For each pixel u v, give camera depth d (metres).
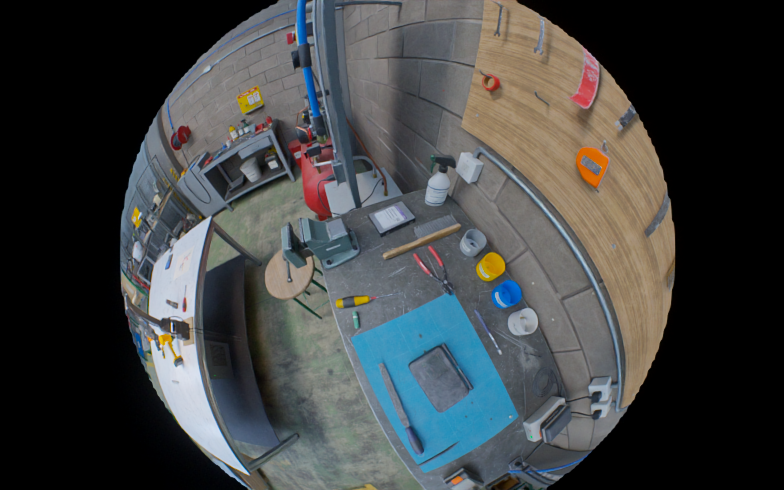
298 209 1.858
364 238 0.603
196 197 1.379
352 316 0.473
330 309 1.330
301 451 0.680
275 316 1.262
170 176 0.885
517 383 0.366
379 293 0.510
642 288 0.096
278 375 1.019
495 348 0.428
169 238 1.078
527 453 0.209
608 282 0.199
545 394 0.327
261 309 1.278
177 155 0.865
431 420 0.331
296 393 0.967
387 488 0.535
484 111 0.364
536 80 0.176
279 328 1.216
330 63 0.258
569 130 0.186
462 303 0.498
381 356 0.421
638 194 0.084
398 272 0.544
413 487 0.543
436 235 0.575
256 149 1.458
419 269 0.551
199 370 0.362
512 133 0.326
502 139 0.365
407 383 0.386
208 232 0.784
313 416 0.887
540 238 0.406
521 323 0.457
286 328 1.223
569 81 0.106
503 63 0.211
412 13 0.256
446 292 0.511
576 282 0.313
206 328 0.900
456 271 0.549
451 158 0.502
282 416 0.837
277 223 1.756
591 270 0.255
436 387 0.357
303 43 0.185
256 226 1.737
